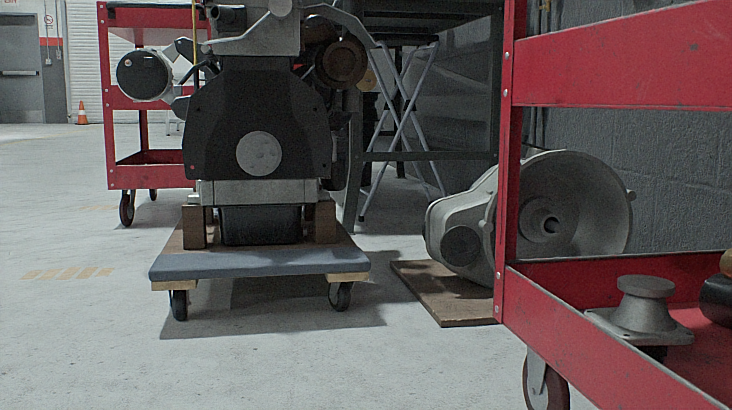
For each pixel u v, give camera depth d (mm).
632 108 586
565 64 708
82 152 5600
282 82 1394
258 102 1391
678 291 992
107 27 2154
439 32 3064
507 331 1291
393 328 1306
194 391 1019
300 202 1446
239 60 1369
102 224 2377
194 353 1172
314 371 1097
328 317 1371
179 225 1710
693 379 720
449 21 2921
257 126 1399
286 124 1411
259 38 1369
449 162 3179
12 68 12082
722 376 727
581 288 957
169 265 1271
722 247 1334
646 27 561
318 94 1413
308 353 1176
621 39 600
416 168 2780
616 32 608
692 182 1422
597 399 659
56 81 12116
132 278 1661
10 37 11986
